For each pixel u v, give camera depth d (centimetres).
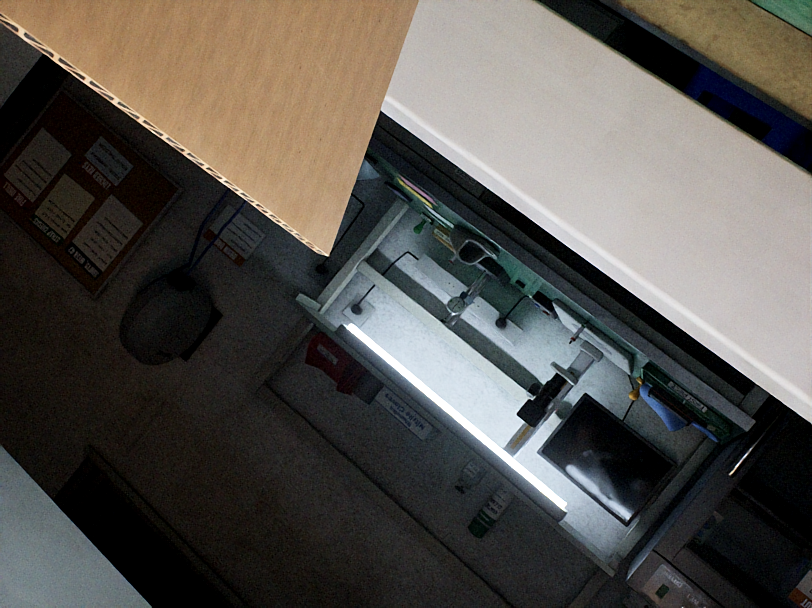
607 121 46.8
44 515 53.5
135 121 349.5
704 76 227.8
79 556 52.2
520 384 294.2
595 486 271.2
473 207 236.9
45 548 50.4
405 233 313.4
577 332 230.8
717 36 49.5
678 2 50.4
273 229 326.5
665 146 45.8
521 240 232.1
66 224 347.5
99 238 342.7
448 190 239.5
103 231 342.8
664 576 219.4
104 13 14.0
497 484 290.4
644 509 277.9
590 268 295.1
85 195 347.7
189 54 16.2
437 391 300.7
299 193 21.6
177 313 295.7
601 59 47.4
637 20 51.5
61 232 347.5
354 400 307.4
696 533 219.7
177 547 312.3
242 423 316.3
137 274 337.4
